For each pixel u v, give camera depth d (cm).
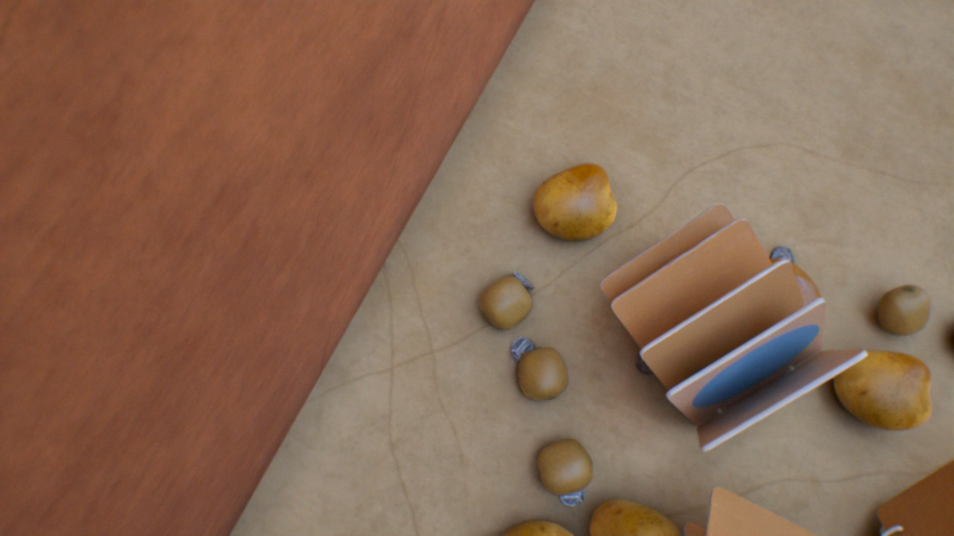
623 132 75.7
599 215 66.9
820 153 75.2
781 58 79.4
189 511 49.4
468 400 65.4
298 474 62.9
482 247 70.8
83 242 26.4
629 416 65.1
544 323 68.1
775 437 64.6
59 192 24.1
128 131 26.1
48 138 22.6
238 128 33.3
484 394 65.7
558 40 79.9
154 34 25.1
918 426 65.1
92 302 28.6
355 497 62.3
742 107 77.1
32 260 24.3
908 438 64.7
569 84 77.8
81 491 34.3
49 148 22.8
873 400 60.7
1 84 20.1
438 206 72.4
